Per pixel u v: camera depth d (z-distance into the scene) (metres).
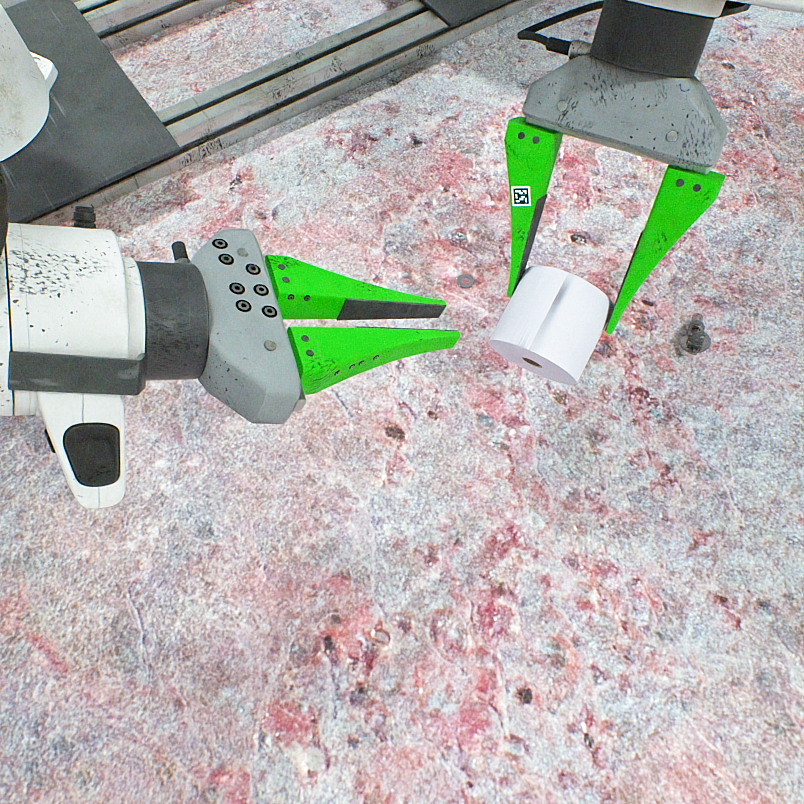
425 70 0.772
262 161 0.714
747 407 0.578
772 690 0.479
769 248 0.652
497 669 0.488
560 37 0.794
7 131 0.646
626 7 0.373
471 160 0.709
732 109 0.737
